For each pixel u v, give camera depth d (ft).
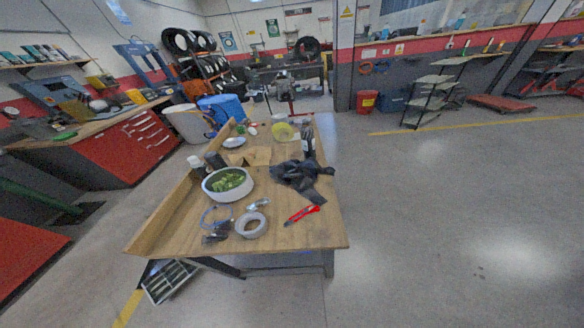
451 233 4.225
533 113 8.638
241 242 1.993
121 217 5.863
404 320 3.066
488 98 10.004
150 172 8.003
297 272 3.505
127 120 7.119
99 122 6.503
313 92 16.604
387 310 3.199
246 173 2.632
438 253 3.892
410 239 4.213
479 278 3.440
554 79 9.649
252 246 1.939
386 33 8.696
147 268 4.252
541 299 3.096
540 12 8.107
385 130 8.858
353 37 8.484
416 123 8.431
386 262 3.857
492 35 8.478
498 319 2.951
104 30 8.896
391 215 4.809
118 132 6.712
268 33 20.745
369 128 9.231
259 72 13.937
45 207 6.106
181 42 14.848
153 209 6.010
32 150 5.394
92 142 5.859
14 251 4.079
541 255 3.646
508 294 3.198
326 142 8.508
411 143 7.627
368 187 5.762
